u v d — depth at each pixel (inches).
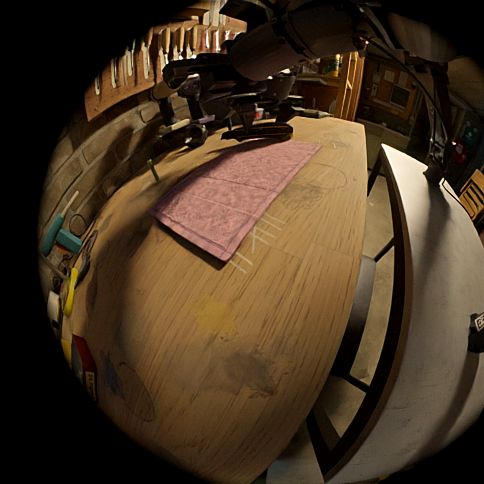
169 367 2.08
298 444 11.17
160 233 4.78
